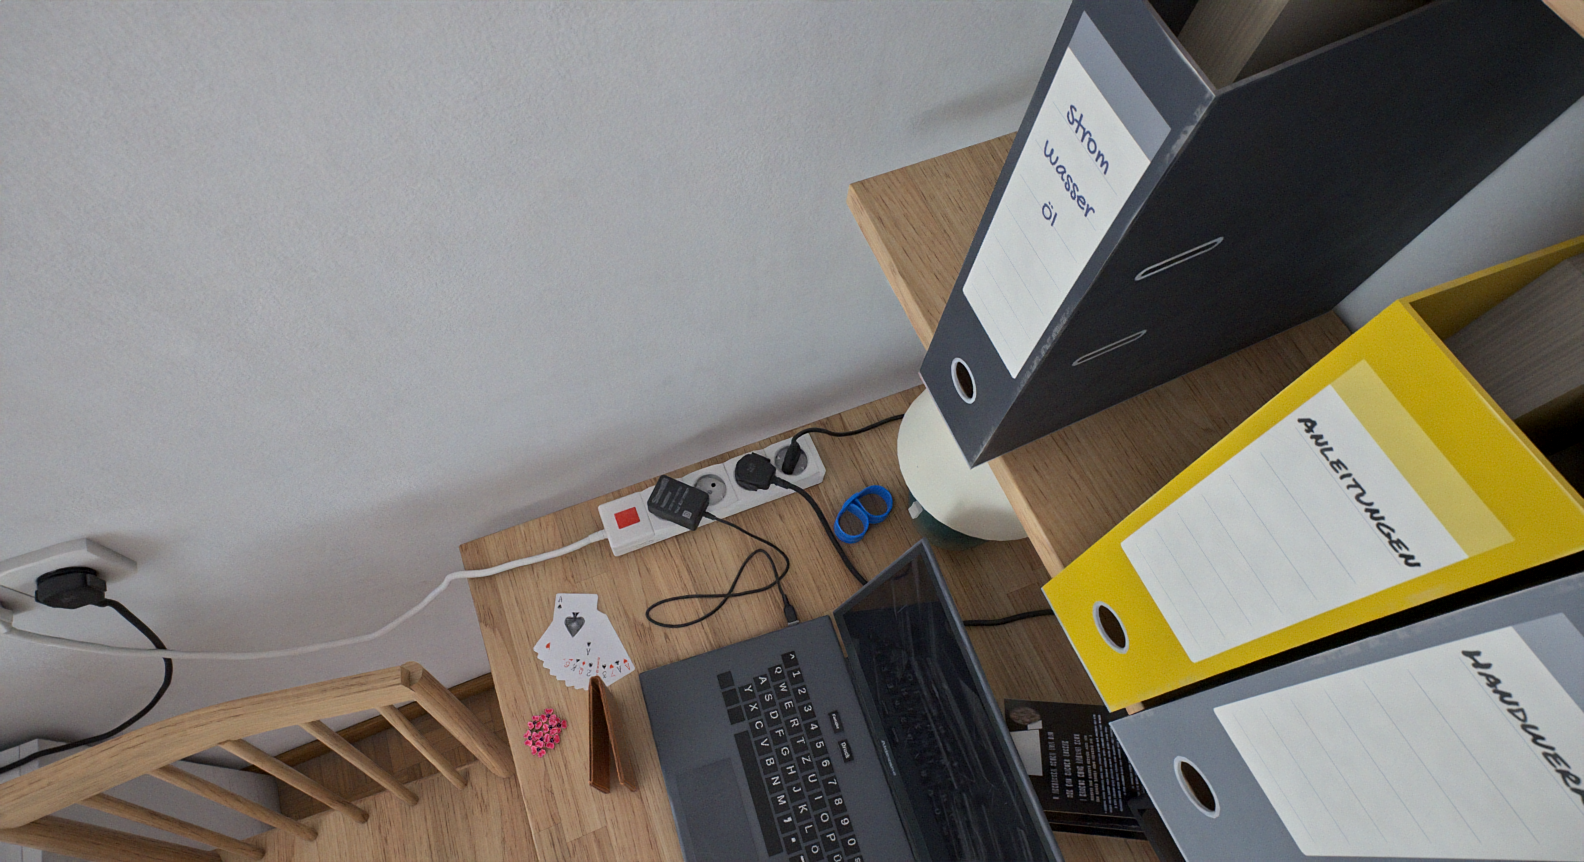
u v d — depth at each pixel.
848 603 0.973
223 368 0.680
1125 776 0.881
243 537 0.906
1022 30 0.684
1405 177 0.468
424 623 1.308
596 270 0.738
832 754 0.955
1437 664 0.301
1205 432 0.610
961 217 0.683
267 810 1.087
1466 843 0.318
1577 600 0.254
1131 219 0.364
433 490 0.965
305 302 0.650
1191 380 0.627
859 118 0.697
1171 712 0.461
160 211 0.544
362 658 1.338
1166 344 0.542
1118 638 0.551
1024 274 0.452
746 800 0.935
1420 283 0.596
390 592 1.163
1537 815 0.289
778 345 0.969
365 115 0.535
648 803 0.948
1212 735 0.434
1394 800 0.341
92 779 0.858
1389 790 0.341
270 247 0.595
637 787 0.954
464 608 1.316
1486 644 0.283
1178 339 0.544
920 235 0.675
